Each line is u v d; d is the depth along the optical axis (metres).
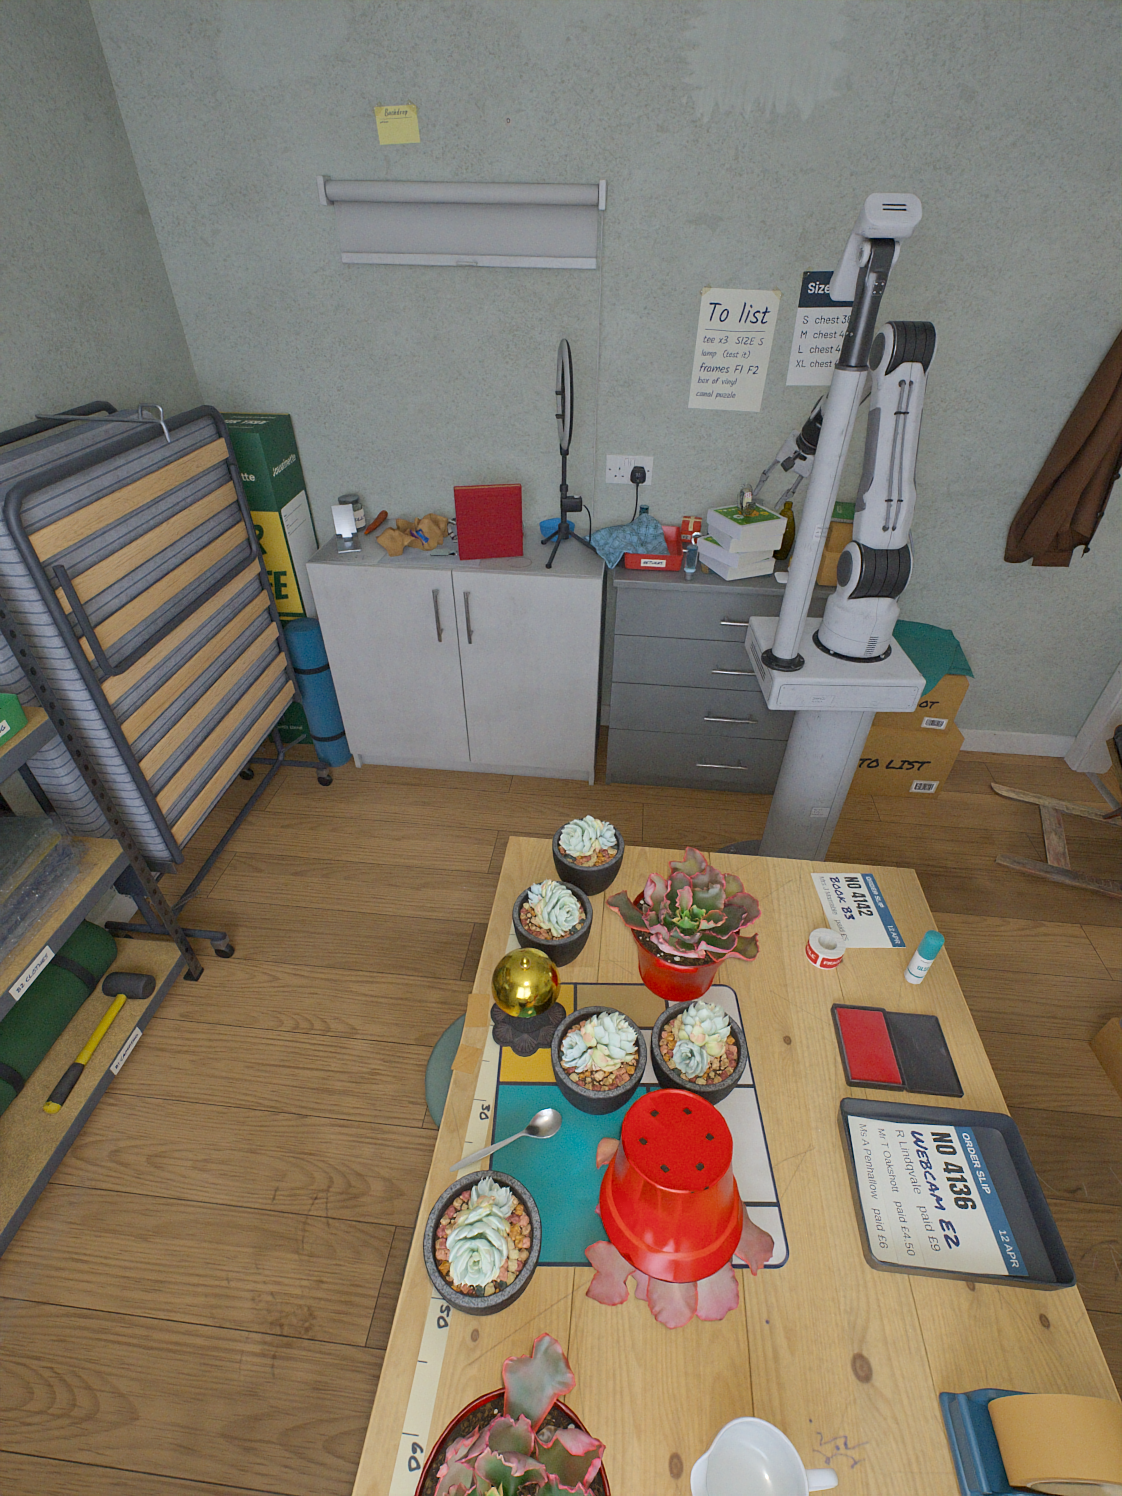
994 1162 0.802
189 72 1.680
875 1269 0.716
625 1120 0.698
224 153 1.770
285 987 1.808
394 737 2.392
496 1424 0.541
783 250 1.780
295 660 2.237
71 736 1.342
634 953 1.026
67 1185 1.435
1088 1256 1.363
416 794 2.414
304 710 2.387
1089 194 1.655
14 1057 1.410
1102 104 1.560
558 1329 0.678
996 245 1.731
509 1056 0.895
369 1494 0.589
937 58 1.541
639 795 2.427
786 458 1.672
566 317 1.919
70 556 1.289
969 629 2.369
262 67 1.661
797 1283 0.710
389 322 1.969
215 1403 1.176
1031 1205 0.760
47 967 1.530
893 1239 0.736
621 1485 0.595
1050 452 1.960
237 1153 1.489
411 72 1.641
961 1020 0.948
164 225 1.878
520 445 2.142
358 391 2.091
